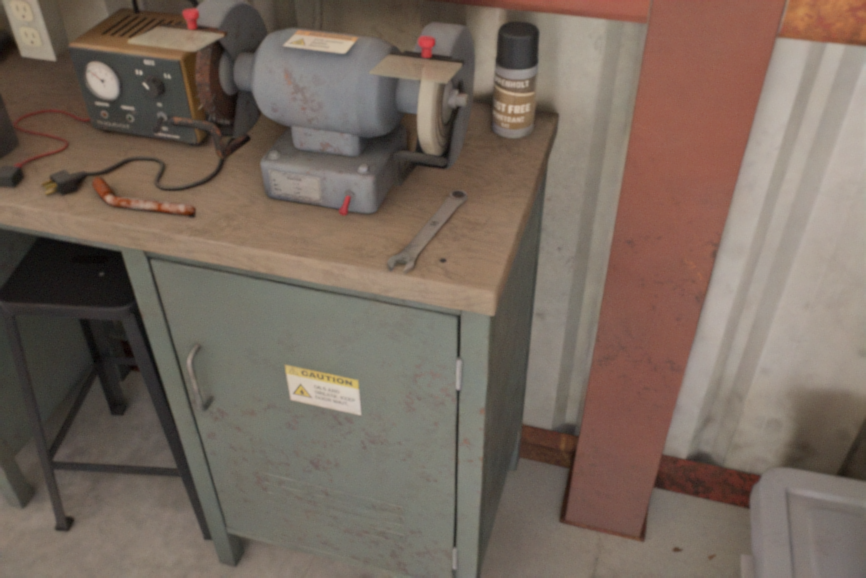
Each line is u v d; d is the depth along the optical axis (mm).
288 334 1217
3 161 1258
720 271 1529
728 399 1760
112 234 1148
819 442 1728
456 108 1138
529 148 1280
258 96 1100
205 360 1313
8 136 1266
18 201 1176
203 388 1362
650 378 1471
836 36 1025
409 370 1192
